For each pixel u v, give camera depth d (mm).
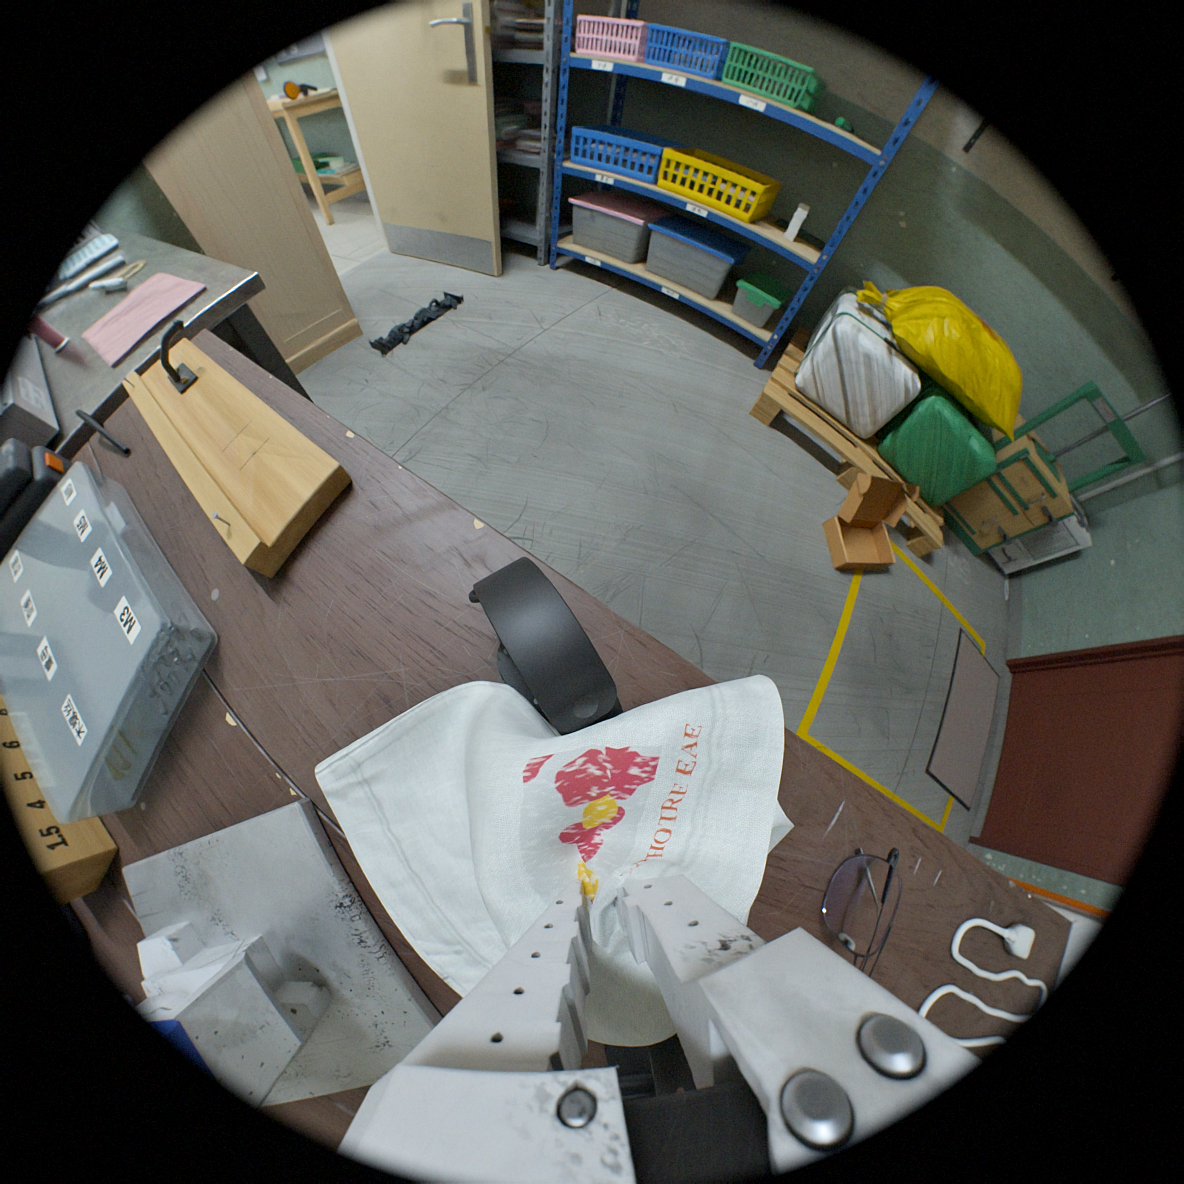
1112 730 560
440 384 1124
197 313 218
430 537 174
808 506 1148
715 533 1064
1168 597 480
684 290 1248
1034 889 412
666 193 872
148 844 100
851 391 982
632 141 751
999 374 638
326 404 1061
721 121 734
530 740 96
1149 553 572
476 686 143
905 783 897
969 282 706
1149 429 504
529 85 821
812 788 158
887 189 650
